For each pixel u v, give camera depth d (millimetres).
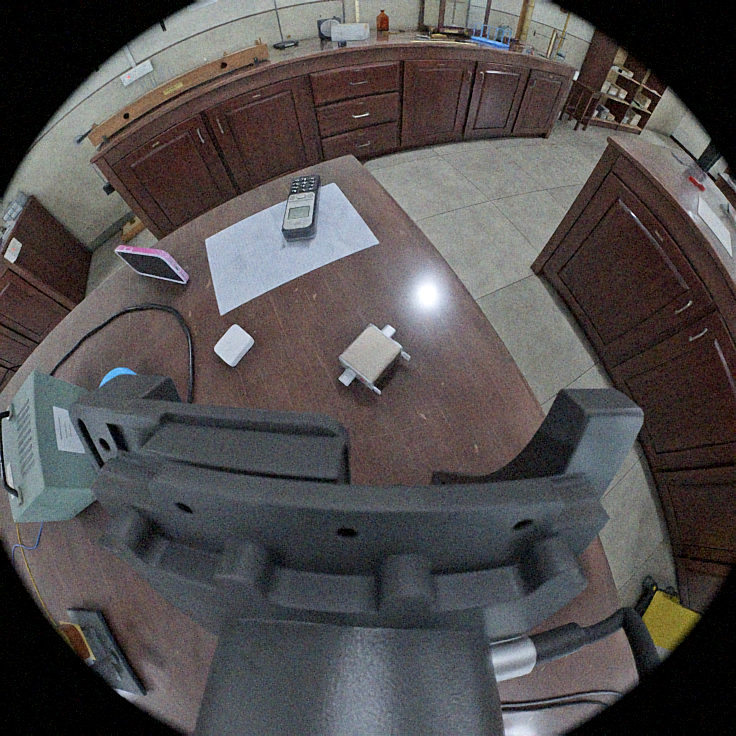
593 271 996
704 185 570
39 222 945
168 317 350
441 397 308
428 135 1625
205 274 369
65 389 257
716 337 513
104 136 718
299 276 359
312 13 885
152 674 181
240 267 368
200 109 867
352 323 336
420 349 325
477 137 1822
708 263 462
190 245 391
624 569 893
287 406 309
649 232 644
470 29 1034
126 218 1644
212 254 380
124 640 197
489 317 1317
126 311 357
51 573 214
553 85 1287
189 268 375
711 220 461
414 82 1175
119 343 342
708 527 589
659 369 826
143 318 353
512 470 69
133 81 754
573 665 187
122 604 221
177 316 343
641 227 665
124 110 678
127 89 777
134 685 154
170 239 401
